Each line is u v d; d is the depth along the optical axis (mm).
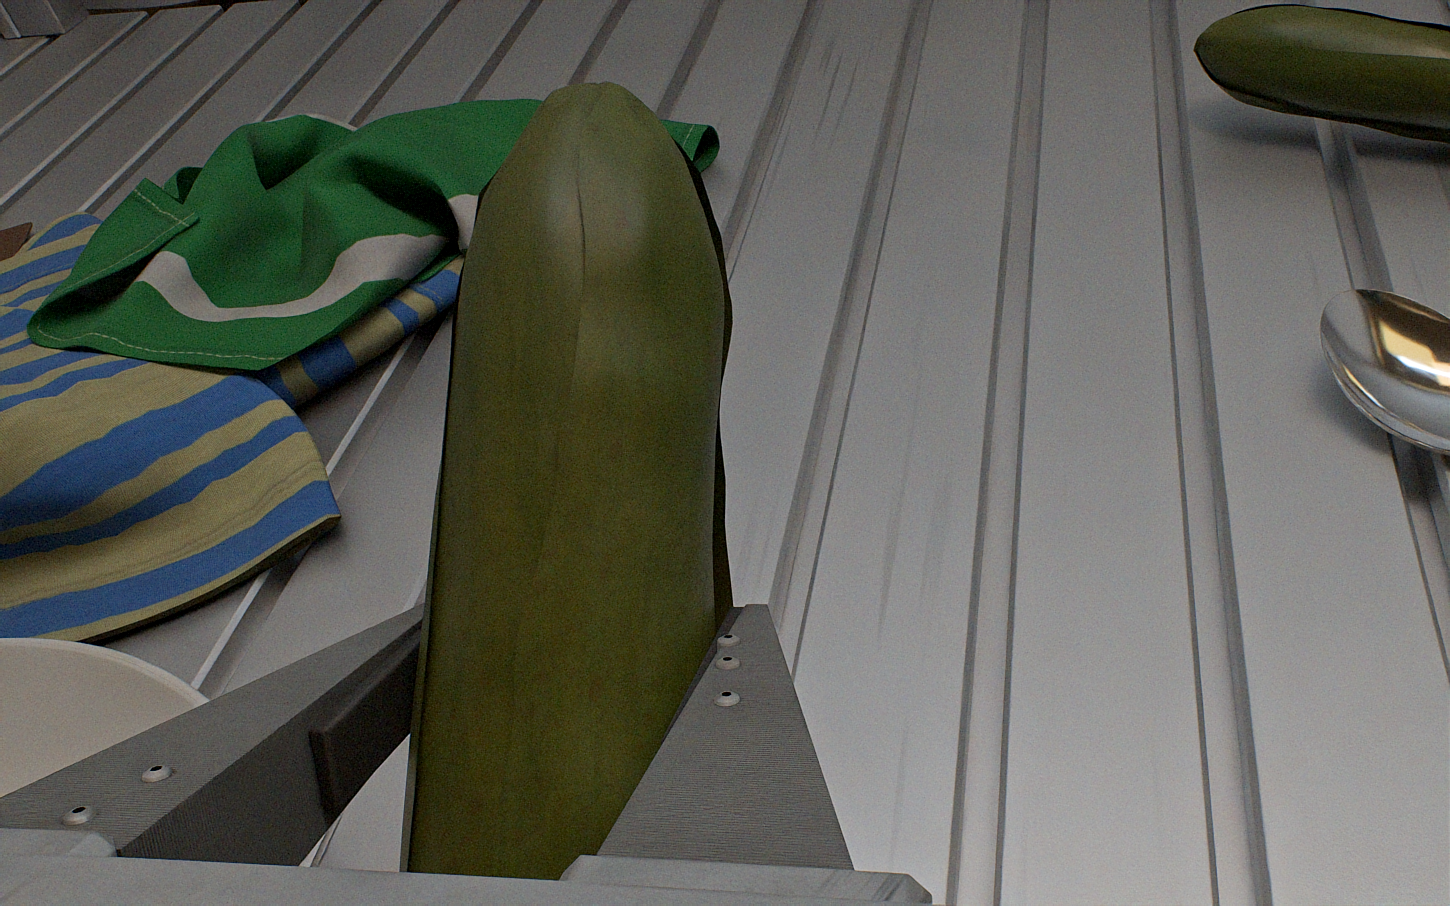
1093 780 266
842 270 420
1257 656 282
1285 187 410
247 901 69
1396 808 251
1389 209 392
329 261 424
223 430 376
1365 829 249
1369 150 417
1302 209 400
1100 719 277
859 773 277
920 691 290
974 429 352
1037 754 273
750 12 585
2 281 483
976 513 328
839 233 436
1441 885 239
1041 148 453
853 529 331
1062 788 266
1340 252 381
